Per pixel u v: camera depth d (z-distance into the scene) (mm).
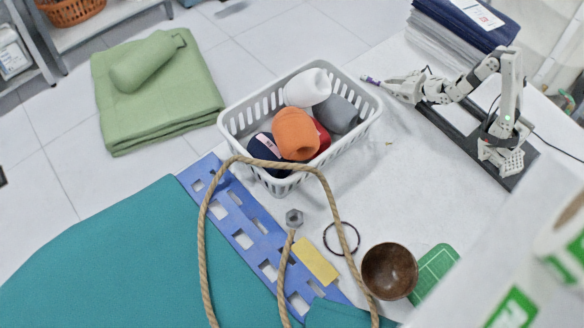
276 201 691
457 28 806
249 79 2037
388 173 730
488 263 208
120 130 1683
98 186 1666
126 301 567
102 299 566
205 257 613
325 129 724
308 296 591
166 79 1849
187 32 2060
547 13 1551
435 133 787
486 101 846
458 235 666
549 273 204
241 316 566
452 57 871
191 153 1778
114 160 1742
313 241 653
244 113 717
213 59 2111
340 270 628
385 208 691
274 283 600
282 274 598
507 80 571
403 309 594
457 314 193
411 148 764
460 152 764
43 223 1555
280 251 642
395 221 678
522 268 206
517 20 1724
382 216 682
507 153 673
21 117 1862
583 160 770
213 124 1871
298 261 621
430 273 624
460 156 758
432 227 673
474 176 734
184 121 1777
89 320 546
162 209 654
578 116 1850
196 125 1823
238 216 659
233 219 655
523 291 198
